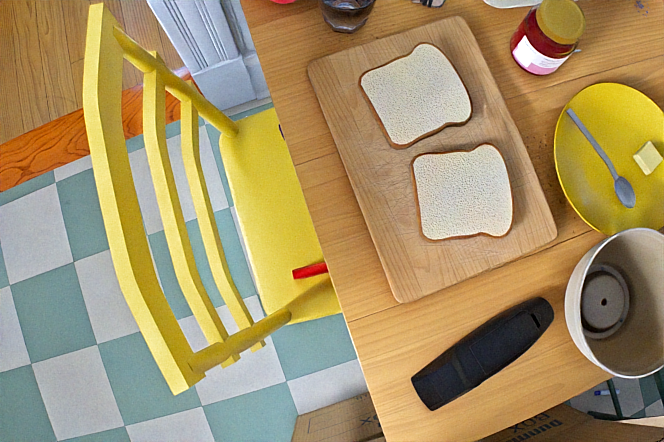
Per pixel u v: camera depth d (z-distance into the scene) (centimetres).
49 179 140.4
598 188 63.0
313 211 63.3
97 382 133.2
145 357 134.2
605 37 66.3
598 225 61.2
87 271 137.1
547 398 60.3
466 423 60.0
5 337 134.6
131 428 131.7
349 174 62.1
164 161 64.2
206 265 137.3
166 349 46.1
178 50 103.8
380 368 60.9
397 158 62.2
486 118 62.8
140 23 146.3
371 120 62.8
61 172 140.6
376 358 61.1
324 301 91.6
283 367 134.0
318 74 63.5
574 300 52.7
